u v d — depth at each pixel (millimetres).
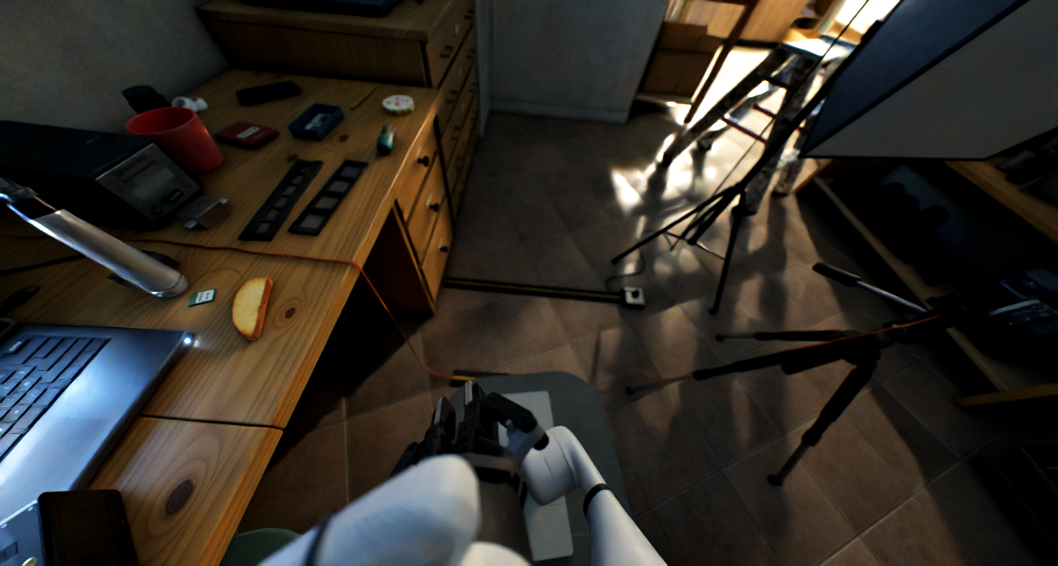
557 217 1673
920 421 1125
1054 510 925
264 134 677
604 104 2268
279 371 386
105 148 456
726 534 888
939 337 1355
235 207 556
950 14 451
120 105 671
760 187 1634
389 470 929
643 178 1951
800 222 1783
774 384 1173
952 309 475
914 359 1279
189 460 325
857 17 3203
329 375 1087
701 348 1246
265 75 886
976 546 908
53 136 466
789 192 1834
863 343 628
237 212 548
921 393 1190
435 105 861
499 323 1256
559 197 1782
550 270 1443
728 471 985
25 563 230
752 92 1580
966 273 1403
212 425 345
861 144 612
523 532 134
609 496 361
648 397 1112
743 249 1614
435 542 85
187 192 542
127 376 356
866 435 1081
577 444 441
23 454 306
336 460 935
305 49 856
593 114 2326
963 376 1246
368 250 548
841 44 1421
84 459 307
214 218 523
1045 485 884
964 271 1410
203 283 456
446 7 955
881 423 1110
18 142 452
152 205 494
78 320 409
